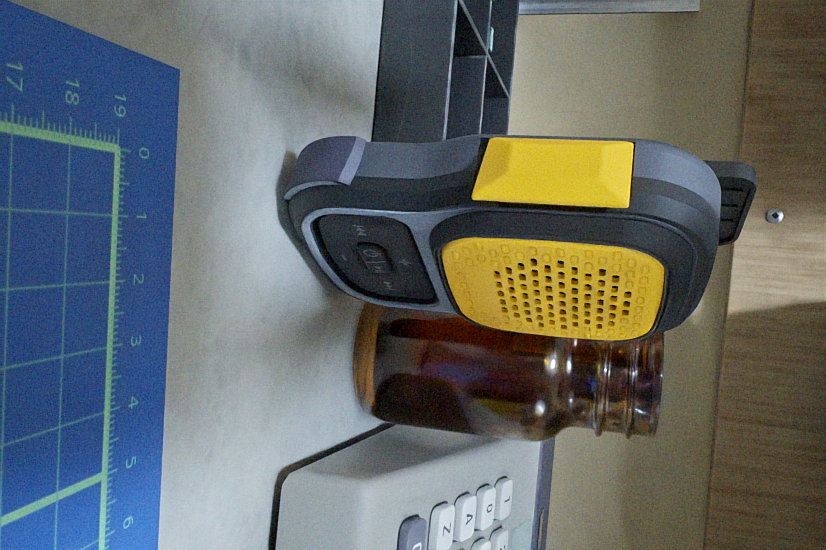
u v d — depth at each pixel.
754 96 0.408
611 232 0.141
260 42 0.156
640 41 0.436
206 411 0.147
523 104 0.456
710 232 0.142
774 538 0.406
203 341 0.144
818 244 0.400
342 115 0.205
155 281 0.121
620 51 0.439
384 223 0.163
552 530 0.452
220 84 0.142
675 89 0.431
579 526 0.447
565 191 0.137
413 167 0.155
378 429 0.263
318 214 0.162
